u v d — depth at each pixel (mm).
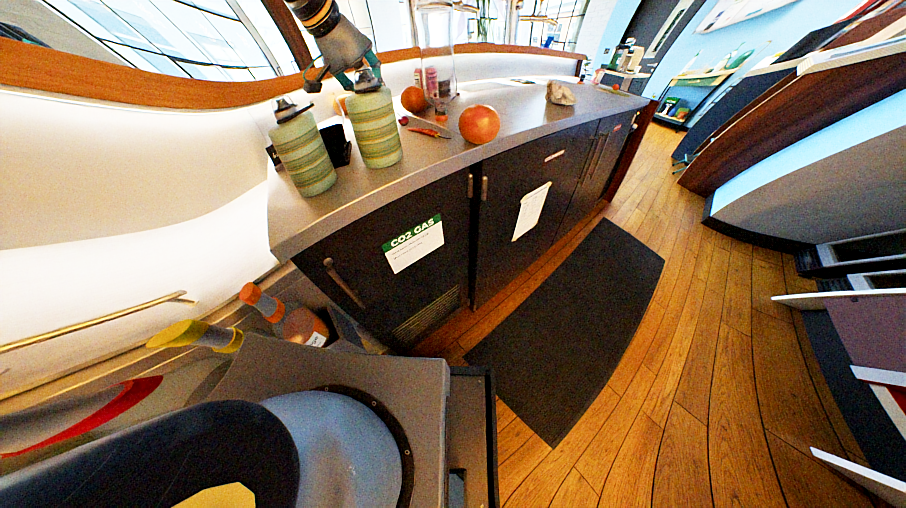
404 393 193
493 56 815
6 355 249
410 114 531
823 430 700
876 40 1323
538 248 1114
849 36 1586
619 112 734
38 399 223
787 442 671
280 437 63
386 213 385
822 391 767
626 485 585
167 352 250
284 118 216
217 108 385
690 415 695
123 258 367
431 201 442
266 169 559
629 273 1202
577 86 922
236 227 423
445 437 175
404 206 403
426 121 489
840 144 1065
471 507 432
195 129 394
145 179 400
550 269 1257
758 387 758
